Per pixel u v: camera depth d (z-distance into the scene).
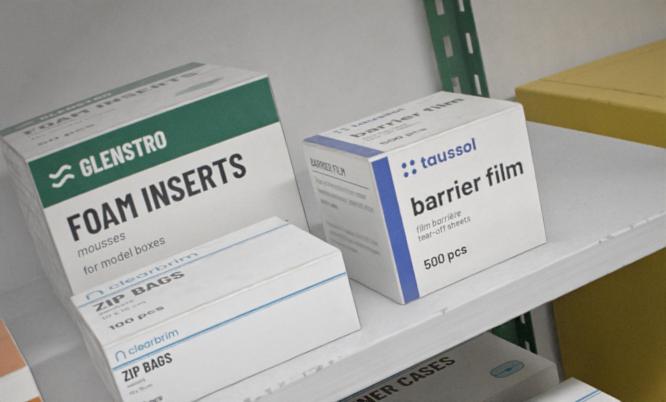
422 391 1.070
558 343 1.386
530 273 0.730
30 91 0.949
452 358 1.120
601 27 1.255
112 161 0.742
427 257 0.720
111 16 0.963
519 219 0.749
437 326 0.704
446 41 1.156
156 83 0.872
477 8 1.161
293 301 0.674
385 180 0.684
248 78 0.774
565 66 1.248
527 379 1.046
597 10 1.244
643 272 1.130
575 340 1.319
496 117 0.711
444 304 0.711
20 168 0.765
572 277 0.750
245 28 1.036
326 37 1.083
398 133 0.715
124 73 0.990
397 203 0.694
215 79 0.809
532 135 1.032
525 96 1.184
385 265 0.721
